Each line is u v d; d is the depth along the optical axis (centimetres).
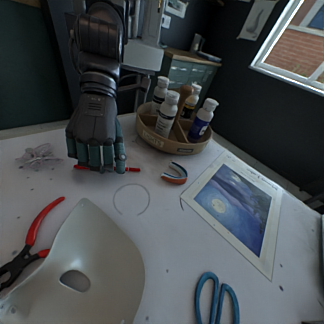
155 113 43.3
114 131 22.3
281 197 37.7
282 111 155.0
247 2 141.6
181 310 17.3
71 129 20.8
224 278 20.9
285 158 169.7
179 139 38.9
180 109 39.4
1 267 15.5
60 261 16.4
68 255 17.2
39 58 105.9
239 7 147.1
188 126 45.3
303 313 20.3
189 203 28.8
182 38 161.7
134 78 152.4
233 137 204.5
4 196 21.2
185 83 154.4
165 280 19.0
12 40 92.0
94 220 20.2
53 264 16.1
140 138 40.5
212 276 20.3
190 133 40.1
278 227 30.2
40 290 14.8
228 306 18.7
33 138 30.5
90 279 16.9
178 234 23.8
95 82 21.8
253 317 18.6
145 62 62.2
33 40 98.1
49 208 21.0
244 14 146.5
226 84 184.0
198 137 39.9
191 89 34.9
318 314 20.7
